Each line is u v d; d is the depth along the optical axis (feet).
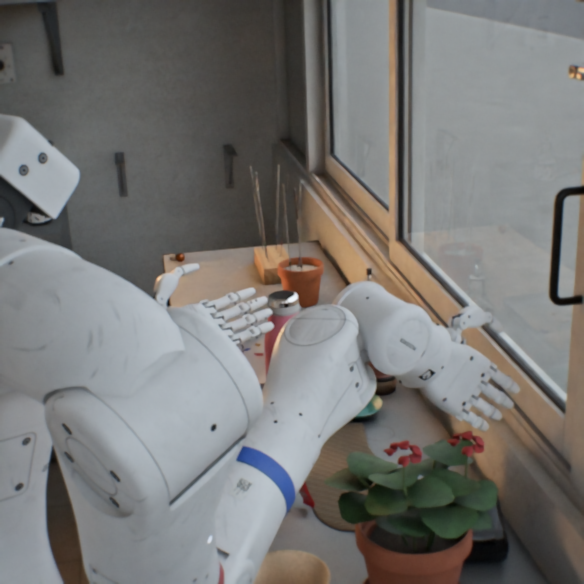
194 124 11.075
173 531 1.951
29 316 1.879
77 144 10.918
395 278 6.598
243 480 2.731
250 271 7.949
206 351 1.872
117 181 11.142
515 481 4.511
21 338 1.879
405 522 3.536
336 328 3.148
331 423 3.067
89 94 10.755
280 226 11.254
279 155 10.801
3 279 1.983
